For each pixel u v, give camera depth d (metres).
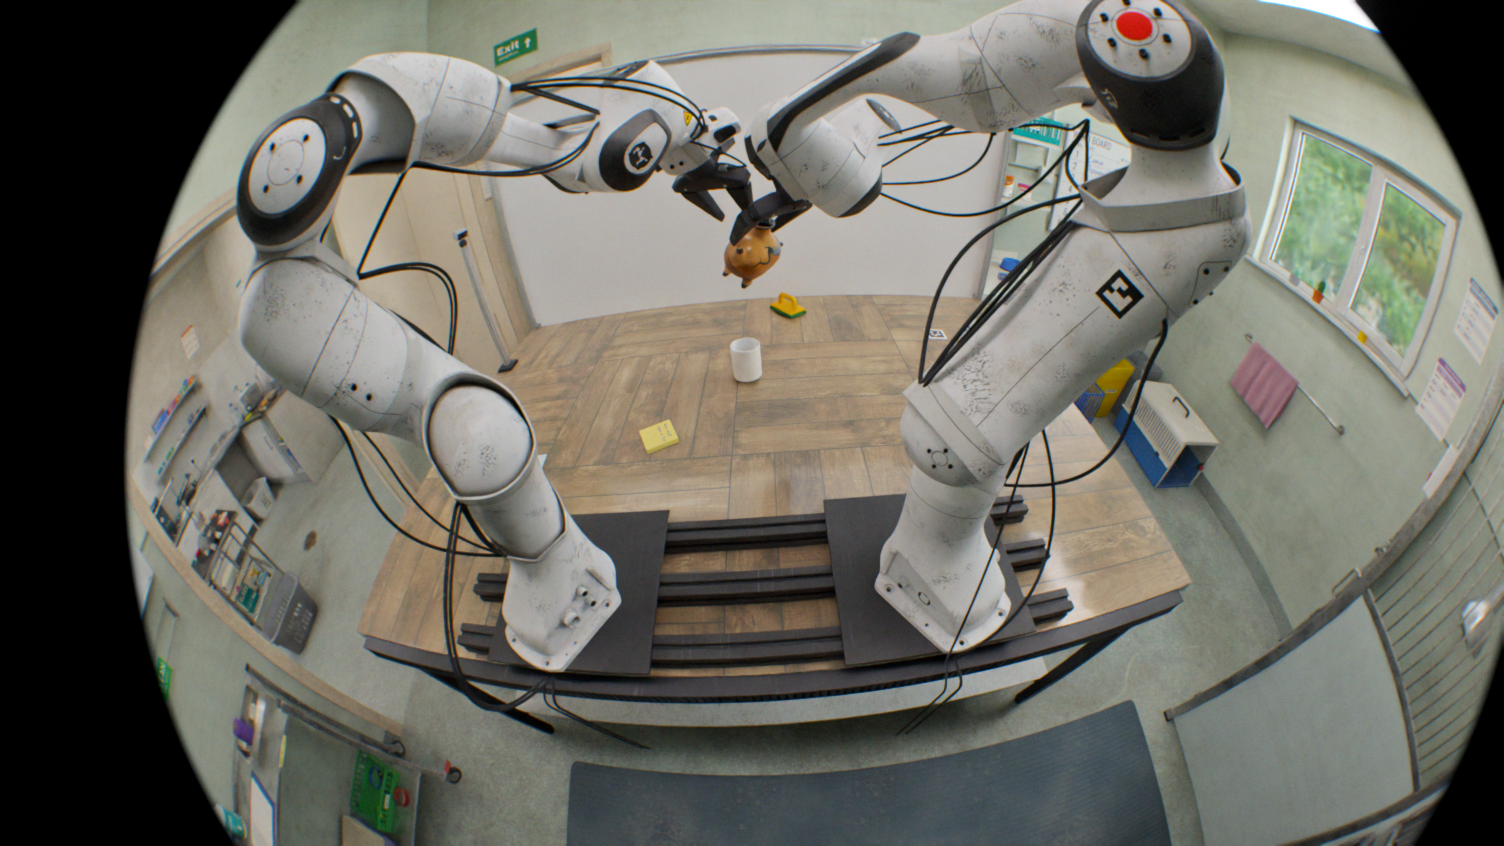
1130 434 2.252
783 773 1.132
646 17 0.992
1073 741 1.146
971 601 0.513
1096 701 1.244
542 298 1.287
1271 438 1.435
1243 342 1.561
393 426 0.274
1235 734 0.771
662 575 0.616
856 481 0.821
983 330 0.314
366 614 0.503
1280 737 0.574
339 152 0.088
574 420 0.948
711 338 1.228
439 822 0.727
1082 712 1.222
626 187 0.402
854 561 0.639
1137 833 0.831
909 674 0.557
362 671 1.042
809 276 1.408
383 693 1.015
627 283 1.323
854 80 0.289
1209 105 0.109
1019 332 0.291
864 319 1.327
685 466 0.841
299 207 0.077
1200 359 1.934
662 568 0.670
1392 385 0.587
